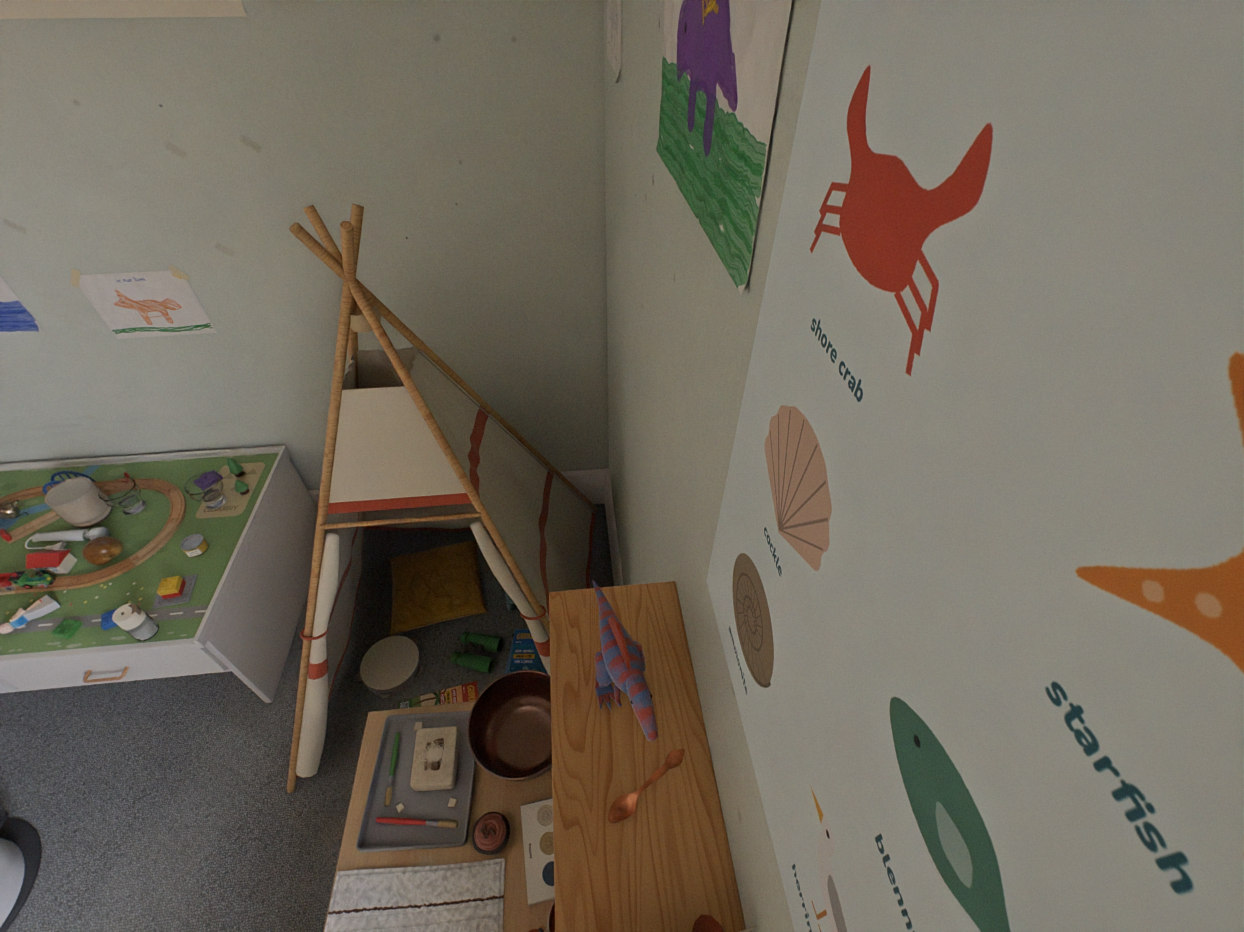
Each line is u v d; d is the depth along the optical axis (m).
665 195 0.719
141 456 2.047
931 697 0.228
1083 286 0.148
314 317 1.775
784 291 0.350
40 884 1.540
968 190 0.187
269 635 1.900
